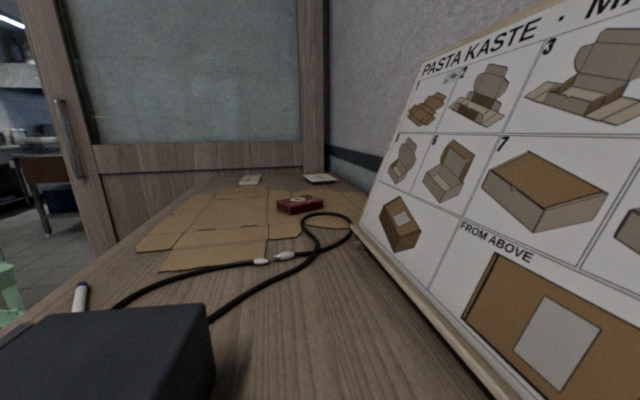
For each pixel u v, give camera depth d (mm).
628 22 169
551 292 169
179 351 148
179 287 330
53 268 2097
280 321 270
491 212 225
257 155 1179
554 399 153
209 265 378
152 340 154
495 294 203
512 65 247
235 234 491
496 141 240
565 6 213
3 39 4244
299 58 1106
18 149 3656
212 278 350
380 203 417
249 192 826
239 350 235
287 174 1246
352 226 465
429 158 329
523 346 175
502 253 206
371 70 736
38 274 2010
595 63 181
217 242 456
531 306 177
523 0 300
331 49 1145
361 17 782
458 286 237
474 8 369
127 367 136
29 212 3588
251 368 217
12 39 4398
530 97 220
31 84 4077
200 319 178
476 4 365
